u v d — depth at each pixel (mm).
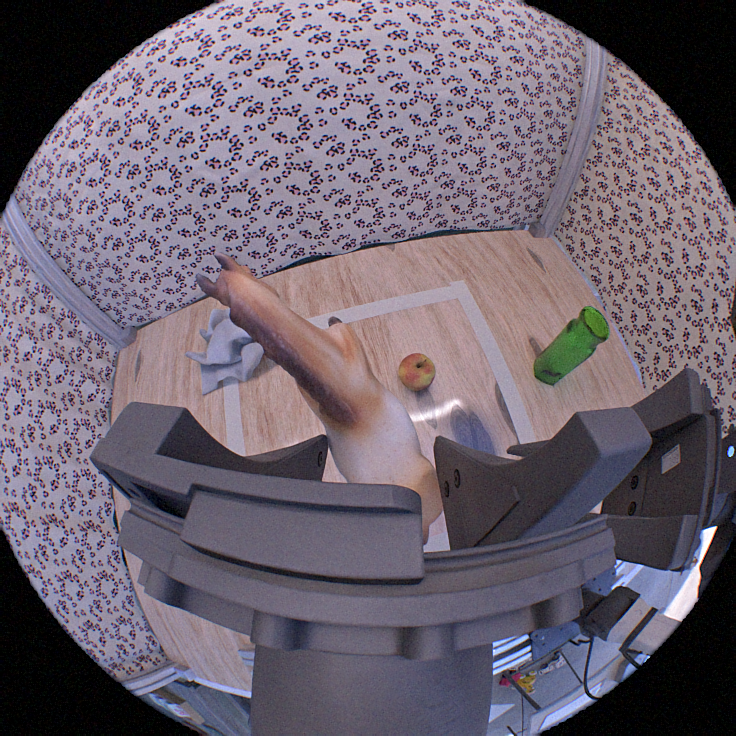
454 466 108
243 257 529
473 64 212
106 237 310
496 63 197
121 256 371
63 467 255
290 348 102
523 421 431
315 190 443
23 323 174
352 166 417
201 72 139
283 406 467
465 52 188
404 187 480
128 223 323
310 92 251
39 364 239
